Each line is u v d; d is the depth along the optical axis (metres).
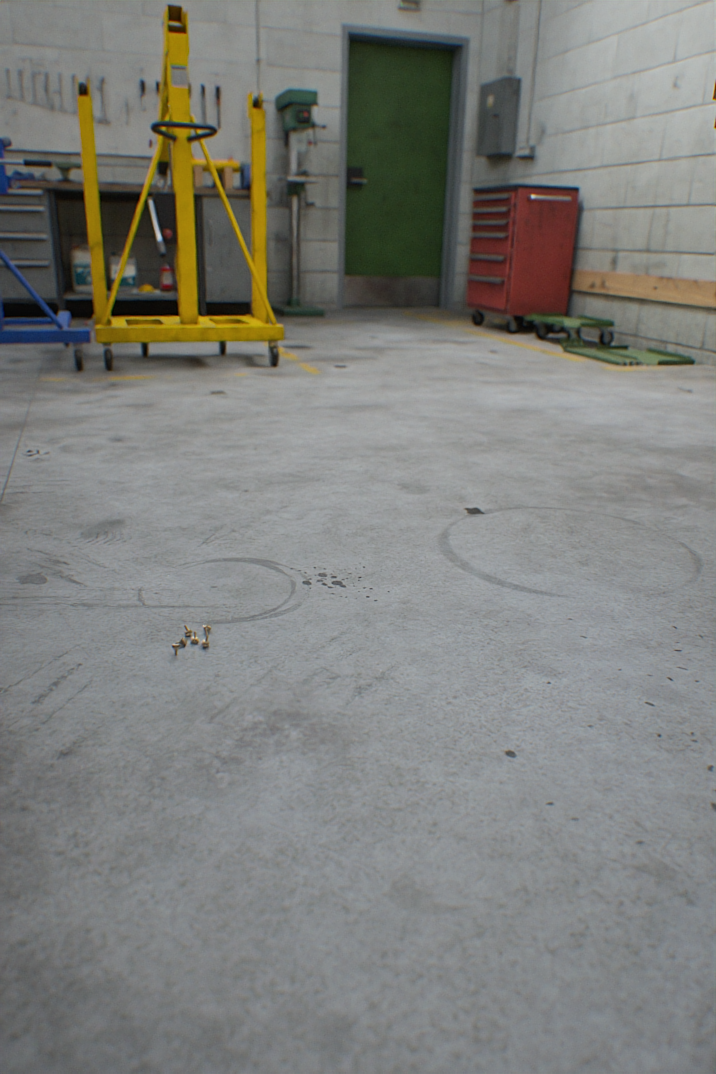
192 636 1.300
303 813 0.909
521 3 5.914
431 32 6.413
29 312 6.182
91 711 1.090
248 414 2.899
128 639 1.285
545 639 1.321
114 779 0.957
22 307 6.178
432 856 0.851
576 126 5.398
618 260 5.095
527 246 5.371
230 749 1.018
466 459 2.386
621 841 0.879
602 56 5.069
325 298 6.872
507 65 6.062
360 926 0.762
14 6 5.529
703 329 4.435
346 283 7.042
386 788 0.954
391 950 0.737
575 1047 0.652
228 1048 0.644
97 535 1.717
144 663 1.215
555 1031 0.665
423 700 1.138
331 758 1.006
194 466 2.240
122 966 0.713
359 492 2.052
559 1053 0.647
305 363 4.079
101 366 3.830
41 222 5.386
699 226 4.397
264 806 0.919
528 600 1.463
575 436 2.704
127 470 2.186
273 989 0.696
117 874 0.815
